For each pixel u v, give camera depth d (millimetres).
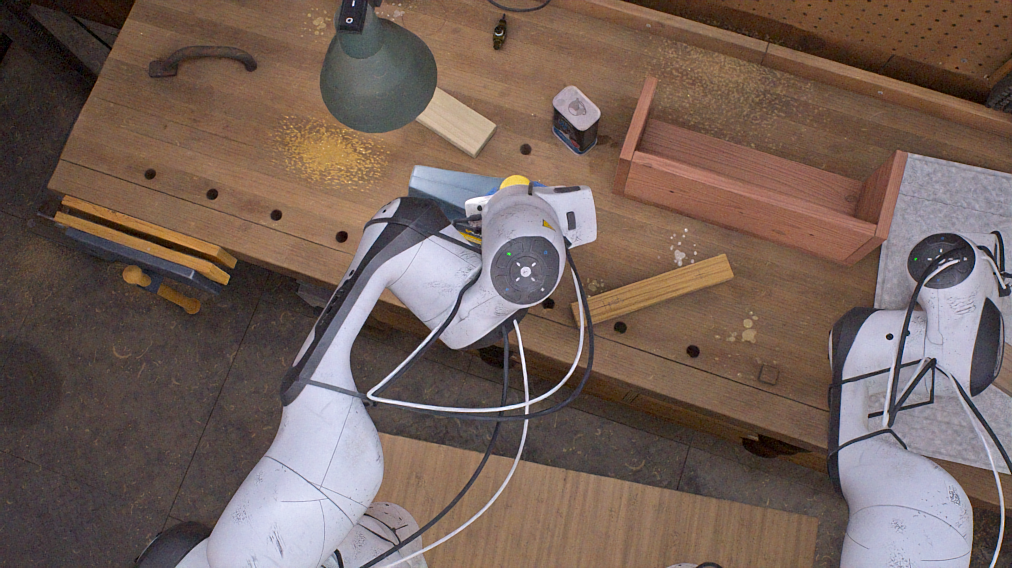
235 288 2338
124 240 1448
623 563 1461
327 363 819
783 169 1401
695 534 1466
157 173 1472
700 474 2167
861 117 1434
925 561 745
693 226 1405
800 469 2157
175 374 2291
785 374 1343
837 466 881
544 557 1470
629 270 1393
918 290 882
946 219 1382
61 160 1488
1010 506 1281
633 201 1419
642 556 1462
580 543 1472
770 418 1328
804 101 1446
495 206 948
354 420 811
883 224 1228
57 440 2266
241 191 1457
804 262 1382
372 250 865
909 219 1385
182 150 1480
